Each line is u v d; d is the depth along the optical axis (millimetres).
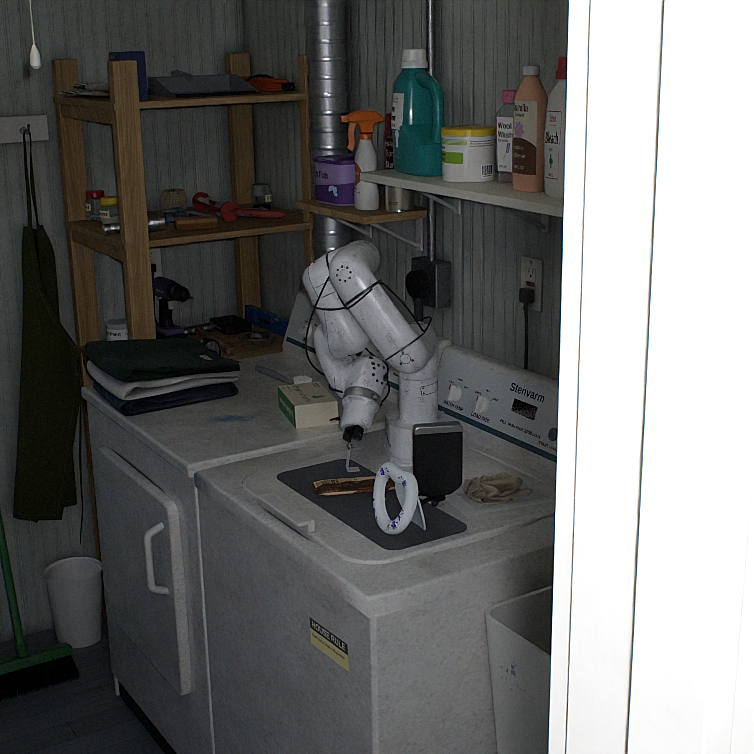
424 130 2591
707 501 313
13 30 3207
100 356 2831
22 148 3294
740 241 289
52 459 3486
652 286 317
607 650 377
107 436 2902
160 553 2639
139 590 2816
